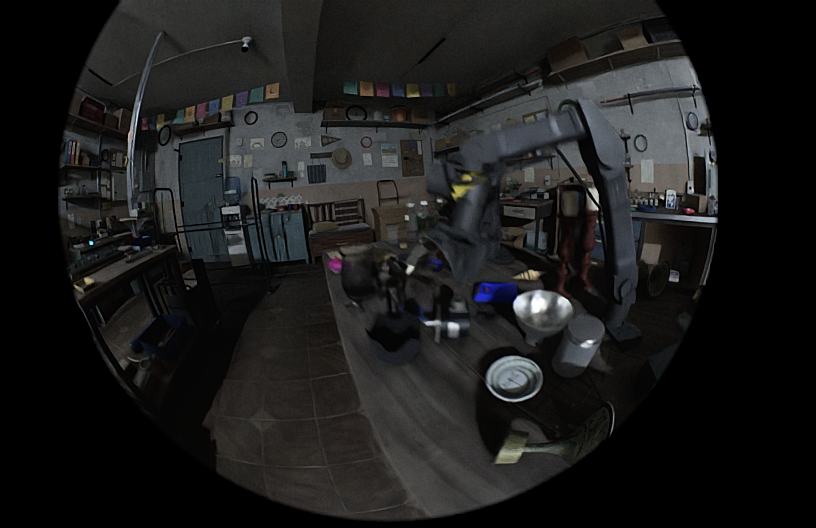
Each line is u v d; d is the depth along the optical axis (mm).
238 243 2269
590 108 191
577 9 678
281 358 887
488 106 2583
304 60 1568
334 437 391
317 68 2064
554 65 1282
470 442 96
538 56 1592
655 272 152
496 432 98
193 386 371
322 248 2657
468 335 328
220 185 2479
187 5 468
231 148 2529
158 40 510
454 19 1324
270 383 656
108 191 750
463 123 3158
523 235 1866
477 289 476
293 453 247
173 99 1511
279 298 1668
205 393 377
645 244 715
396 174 3593
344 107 3209
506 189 2270
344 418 515
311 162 3045
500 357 244
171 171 2060
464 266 322
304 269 2443
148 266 462
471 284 541
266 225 2394
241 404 432
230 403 404
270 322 1259
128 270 299
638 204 691
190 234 2246
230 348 838
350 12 1220
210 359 658
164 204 2002
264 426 351
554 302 272
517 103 2104
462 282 319
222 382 523
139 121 1231
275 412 464
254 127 2662
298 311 1477
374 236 3465
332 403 604
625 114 845
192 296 827
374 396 204
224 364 672
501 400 152
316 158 3063
